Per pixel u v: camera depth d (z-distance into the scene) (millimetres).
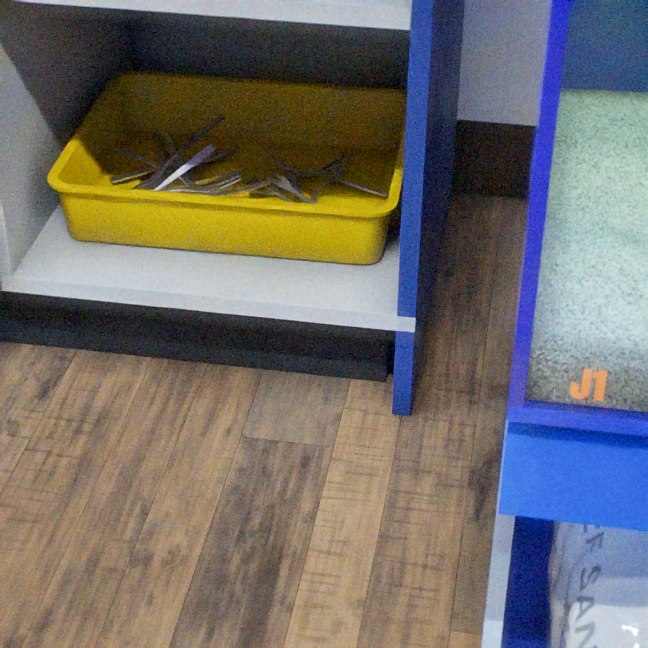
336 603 1166
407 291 1289
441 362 1445
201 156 1463
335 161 1545
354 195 1483
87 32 1505
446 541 1228
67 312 1432
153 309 1412
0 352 1453
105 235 1395
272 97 1560
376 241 1355
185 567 1198
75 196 1369
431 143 1272
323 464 1311
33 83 1359
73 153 1419
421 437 1345
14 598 1167
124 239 1395
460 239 1646
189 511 1256
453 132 1626
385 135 1563
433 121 1268
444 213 1613
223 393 1399
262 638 1133
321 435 1346
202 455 1320
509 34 1612
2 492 1275
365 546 1221
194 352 1434
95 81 1550
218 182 1455
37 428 1351
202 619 1149
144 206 1364
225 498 1271
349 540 1227
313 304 1320
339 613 1156
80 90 1502
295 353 1414
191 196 1345
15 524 1240
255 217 1353
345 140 1573
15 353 1451
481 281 1572
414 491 1281
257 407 1381
